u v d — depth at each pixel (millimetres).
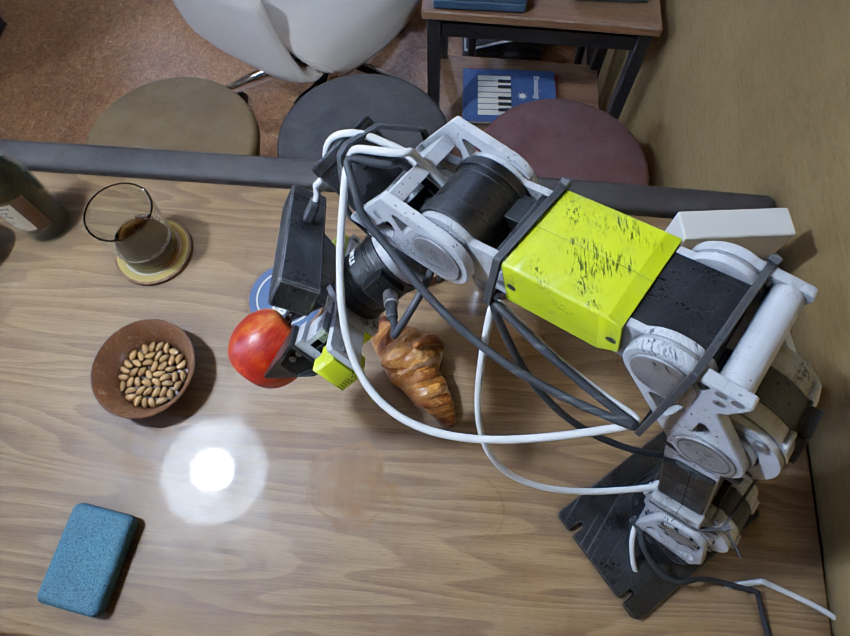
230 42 1462
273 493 635
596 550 608
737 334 339
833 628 592
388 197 355
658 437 653
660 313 305
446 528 624
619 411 358
